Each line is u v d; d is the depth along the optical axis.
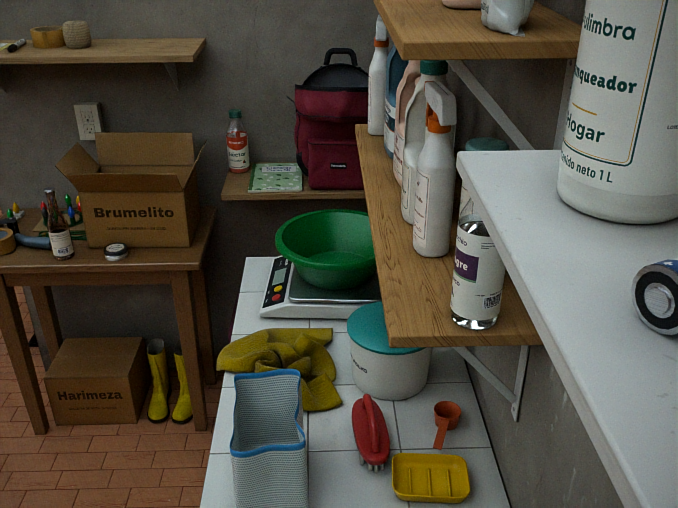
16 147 2.285
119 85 2.192
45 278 2.115
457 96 1.496
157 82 2.190
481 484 1.155
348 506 1.115
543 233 0.406
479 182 0.475
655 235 0.403
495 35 0.731
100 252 2.096
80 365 2.424
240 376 1.155
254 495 1.052
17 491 2.207
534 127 0.968
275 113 2.251
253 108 2.240
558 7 0.862
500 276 0.866
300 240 1.705
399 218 1.202
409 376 1.311
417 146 1.151
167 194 2.030
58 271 2.036
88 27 1.990
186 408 2.498
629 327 0.320
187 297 2.154
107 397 2.415
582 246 0.391
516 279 0.375
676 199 0.406
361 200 2.414
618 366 0.294
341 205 2.422
